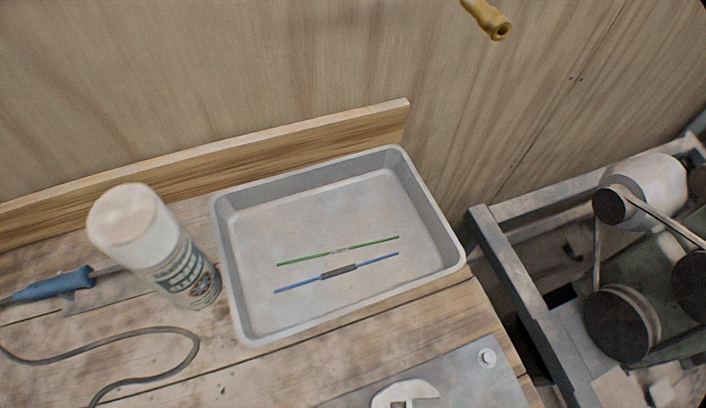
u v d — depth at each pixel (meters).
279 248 0.494
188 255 0.355
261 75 0.428
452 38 0.484
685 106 1.062
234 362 0.415
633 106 0.898
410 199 0.537
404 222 0.523
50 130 0.375
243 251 0.489
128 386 0.391
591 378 0.628
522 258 1.359
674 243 0.499
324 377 0.410
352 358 0.423
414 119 0.612
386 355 0.426
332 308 0.452
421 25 0.448
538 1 0.474
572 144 0.962
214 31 0.360
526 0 0.466
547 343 0.671
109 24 0.310
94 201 0.460
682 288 0.445
